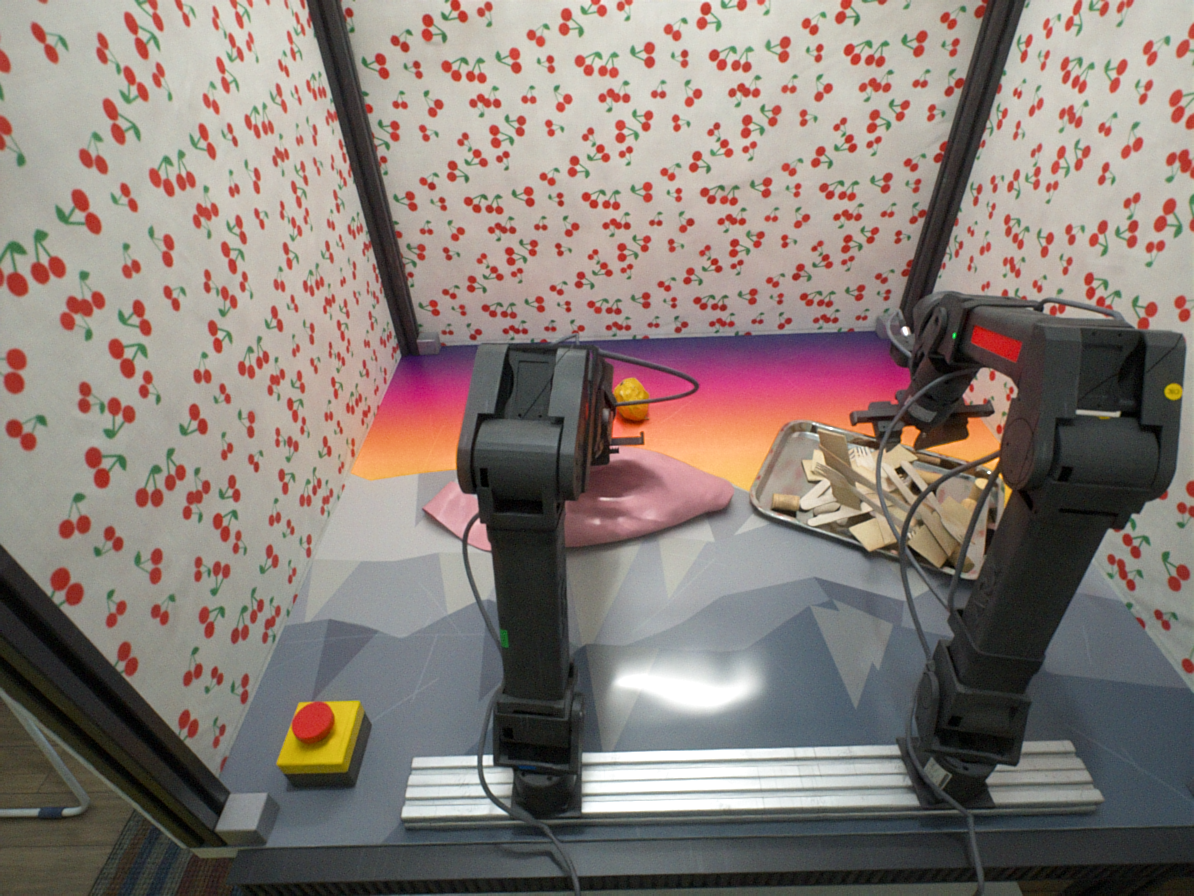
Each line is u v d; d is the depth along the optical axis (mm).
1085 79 866
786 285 1315
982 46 1028
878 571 883
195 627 668
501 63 1060
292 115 916
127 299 587
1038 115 961
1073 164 893
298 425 904
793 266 1289
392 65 1061
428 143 1137
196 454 678
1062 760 652
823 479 1023
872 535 900
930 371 716
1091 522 450
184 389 662
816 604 845
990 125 1079
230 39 767
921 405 759
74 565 520
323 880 622
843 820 644
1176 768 671
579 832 644
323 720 662
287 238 890
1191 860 610
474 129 1124
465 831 648
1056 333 437
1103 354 445
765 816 639
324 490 980
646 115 1112
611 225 1233
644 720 731
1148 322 779
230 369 745
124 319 583
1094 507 441
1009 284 1042
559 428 460
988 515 953
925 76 1078
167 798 571
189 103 686
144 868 1316
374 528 980
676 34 1037
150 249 619
